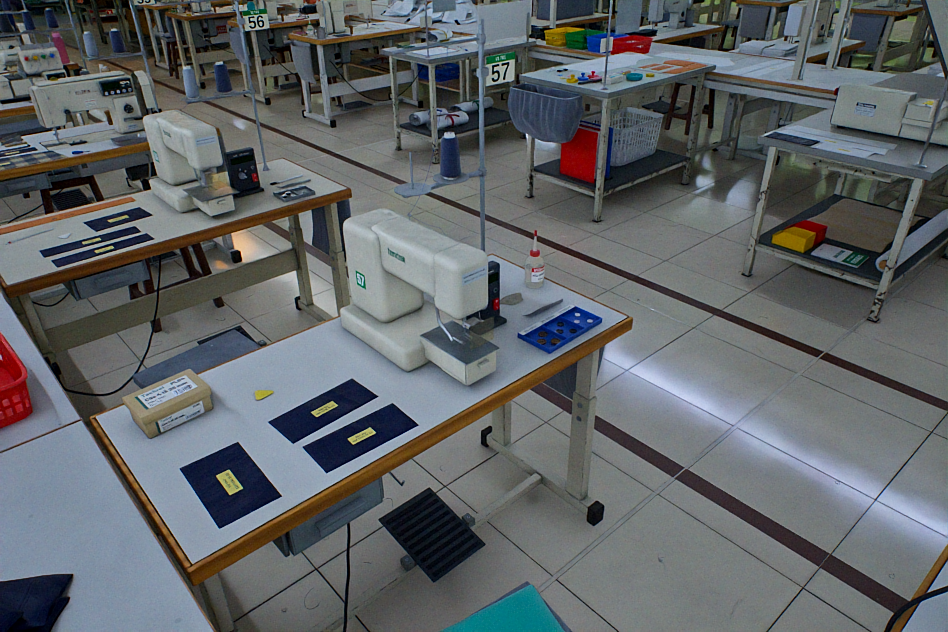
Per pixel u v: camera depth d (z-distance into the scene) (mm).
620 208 4439
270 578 2008
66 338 2606
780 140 3164
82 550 1167
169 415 1423
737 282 3540
